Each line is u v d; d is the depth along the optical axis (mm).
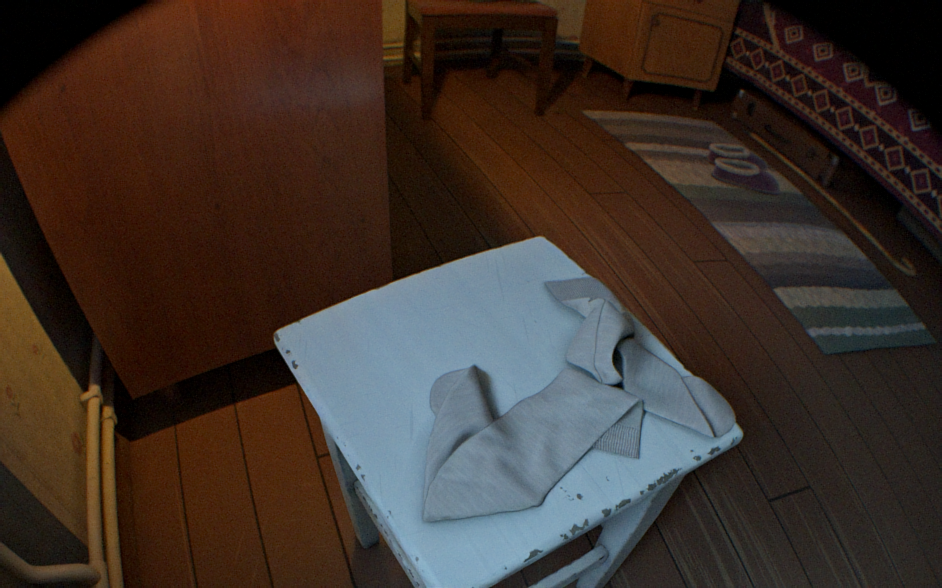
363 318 512
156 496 909
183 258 658
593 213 1239
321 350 496
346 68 480
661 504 609
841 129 1147
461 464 437
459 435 442
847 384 1077
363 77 500
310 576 866
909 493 978
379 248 778
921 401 1089
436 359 494
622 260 1167
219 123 491
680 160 1406
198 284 710
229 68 423
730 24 1176
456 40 1496
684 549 903
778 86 1264
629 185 1314
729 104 1761
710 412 481
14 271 544
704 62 1376
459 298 525
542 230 1195
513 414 468
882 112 957
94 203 509
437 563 424
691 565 894
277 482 923
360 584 864
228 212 622
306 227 697
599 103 1573
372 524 831
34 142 378
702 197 1316
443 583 419
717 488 949
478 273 541
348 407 472
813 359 1095
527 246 562
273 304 804
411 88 1562
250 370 1010
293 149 570
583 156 1368
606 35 1391
